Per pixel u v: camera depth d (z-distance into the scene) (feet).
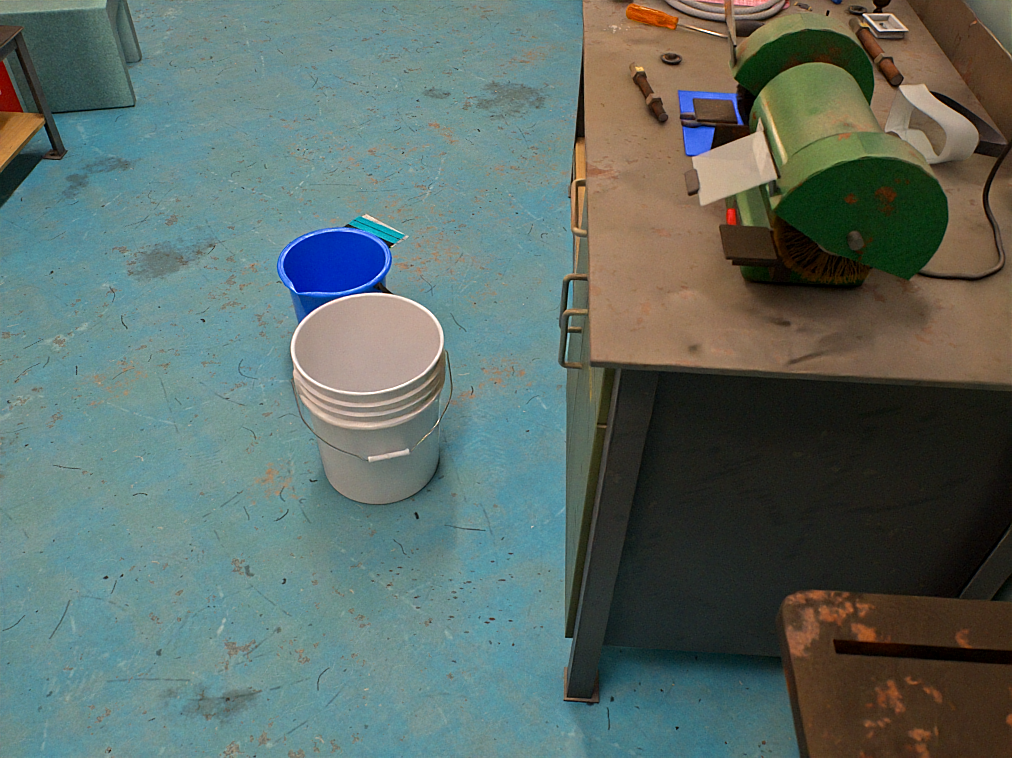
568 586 4.912
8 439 6.507
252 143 9.719
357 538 5.955
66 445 6.480
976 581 4.080
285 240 8.416
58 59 9.670
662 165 4.050
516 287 7.989
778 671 5.337
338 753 4.906
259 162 9.434
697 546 4.261
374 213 8.791
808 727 1.975
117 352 7.219
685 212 3.772
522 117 10.326
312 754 4.898
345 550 5.882
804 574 4.381
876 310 3.323
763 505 4.004
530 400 6.950
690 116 4.346
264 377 7.055
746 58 3.501
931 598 2.228
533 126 10.176
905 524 4.046
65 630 5.403
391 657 5.333
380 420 5.495
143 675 5.206
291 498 6.184
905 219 2.842
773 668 5.350
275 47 11.525
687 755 4.952
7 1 9.463
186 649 5.334
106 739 4.927
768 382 3.449
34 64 9.646
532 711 5.112
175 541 5.896
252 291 7.843
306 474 6.345
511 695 5.179
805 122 3.084
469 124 10.168
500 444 6.606
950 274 3.464
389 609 5.570
